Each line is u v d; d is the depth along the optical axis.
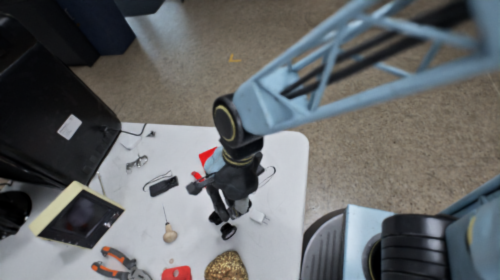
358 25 0.191
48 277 0.690
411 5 2.098
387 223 0.406
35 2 2.084
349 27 0.192
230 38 2.394
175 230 0.694
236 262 0.583
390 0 2.208
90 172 0.839
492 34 0.102
